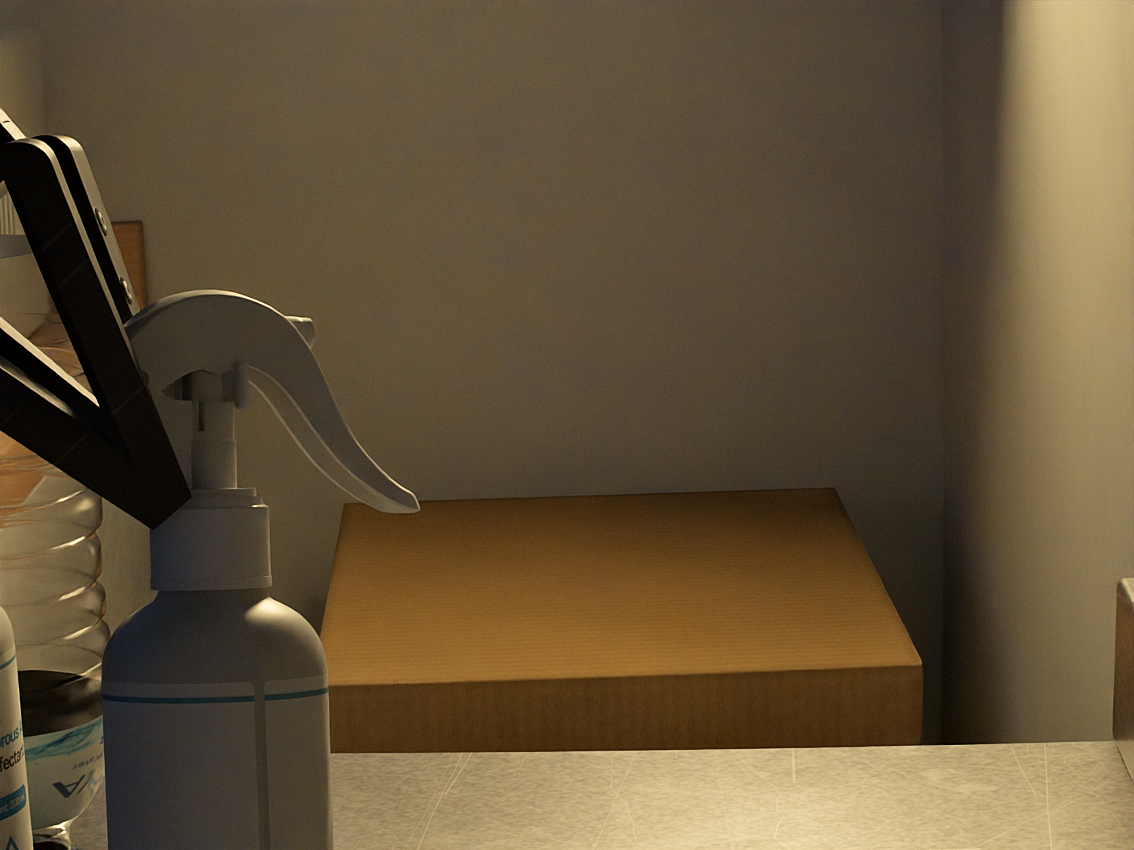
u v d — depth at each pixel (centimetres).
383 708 148.8
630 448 190.3
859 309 187.3
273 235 188.2
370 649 154.3
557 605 161.5
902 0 182.4
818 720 149.3
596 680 148.6
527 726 149.1
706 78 184.3
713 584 165.0
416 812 94.6
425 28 184.5
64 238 51.9
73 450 53.8
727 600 161.7
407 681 148.6
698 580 165.9
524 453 190.7
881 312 187.3
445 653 153.1
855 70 183.7
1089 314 117.8
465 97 185.4
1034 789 94.6
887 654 150.5
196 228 188.3
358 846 91.6
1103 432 114.4
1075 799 93.5
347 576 168.8
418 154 186.5
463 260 187.9
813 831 91.6
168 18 185.2
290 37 185.1
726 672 148.7
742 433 189.7
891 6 182.6
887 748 99.3
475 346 189.2
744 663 149.9
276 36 185.1
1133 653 94.1
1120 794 93.7
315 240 188.1
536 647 153.8
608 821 93.2
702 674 148.7
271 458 191.7
